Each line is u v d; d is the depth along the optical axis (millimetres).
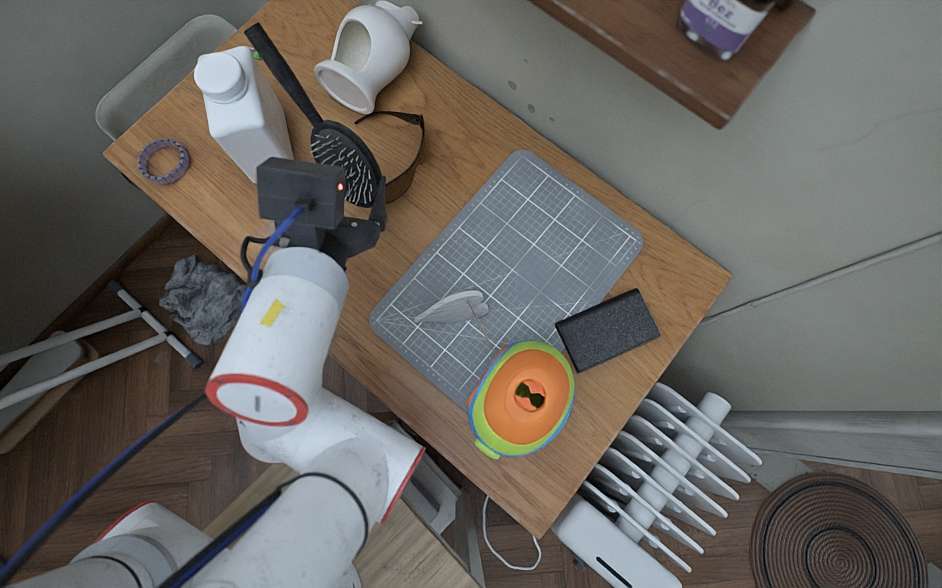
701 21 371
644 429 993
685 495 1025
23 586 362
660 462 936
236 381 370
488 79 797
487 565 1449
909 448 778
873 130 448
